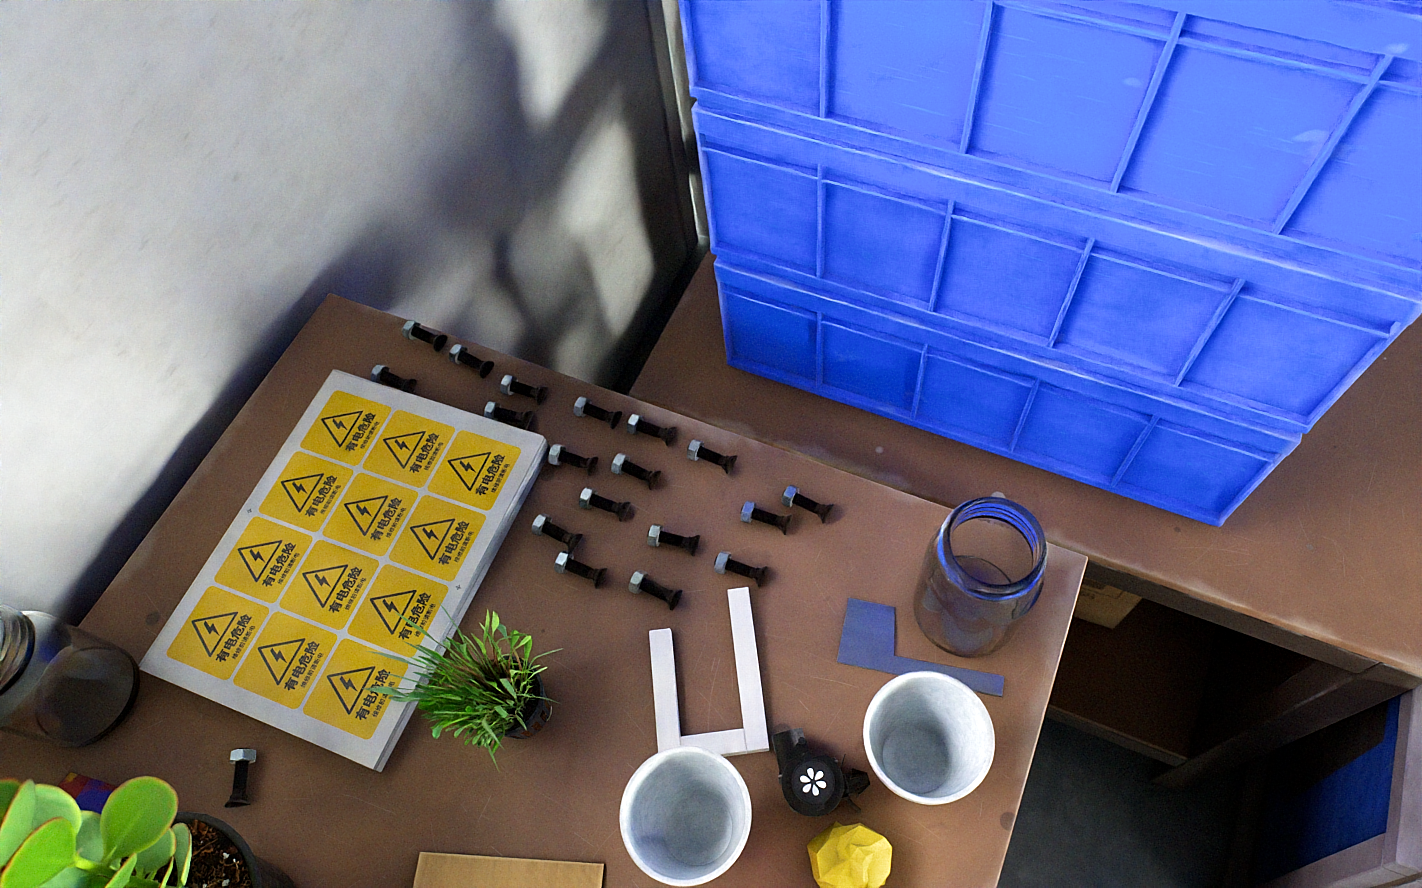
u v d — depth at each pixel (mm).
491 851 660
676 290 1819
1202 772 1224
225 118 767
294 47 809
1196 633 1282
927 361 815
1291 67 463
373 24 885
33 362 683
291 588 744
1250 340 639
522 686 643
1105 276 645
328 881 657
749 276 802
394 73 933
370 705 695
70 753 713
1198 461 777
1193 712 1234
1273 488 866
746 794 580
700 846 646
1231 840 1294
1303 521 849
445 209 1084
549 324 1414
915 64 561
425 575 741
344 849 667
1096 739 1377
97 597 803
